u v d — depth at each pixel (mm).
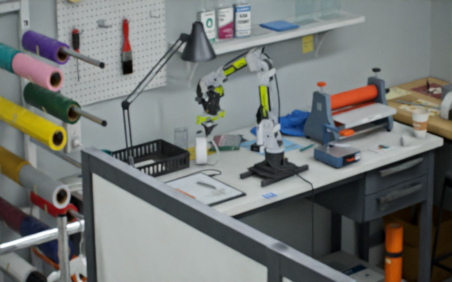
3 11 5066
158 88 5729
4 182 5284
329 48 6394
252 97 6114
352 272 6301
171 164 5578
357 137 5906
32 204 5329
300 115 6165
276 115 6240
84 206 2872
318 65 6365
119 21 5492
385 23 6633
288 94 6267
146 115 5714
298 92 6309
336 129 5544
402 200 5801
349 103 5871
